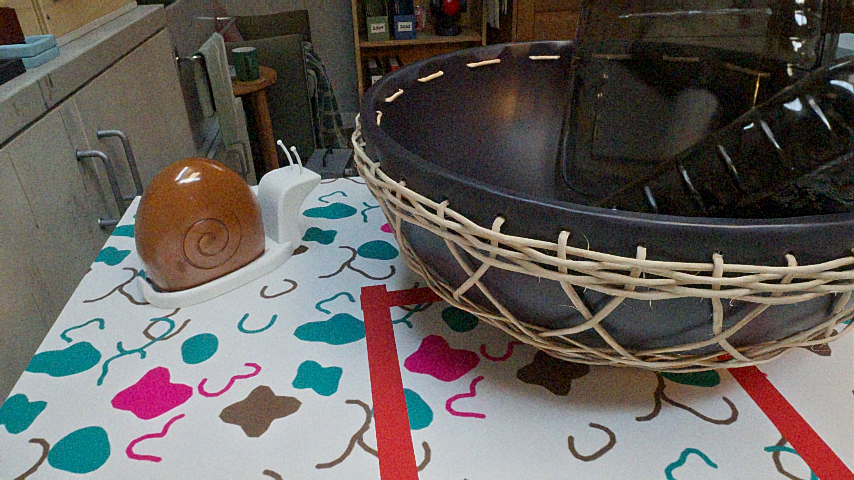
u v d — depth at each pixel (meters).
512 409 0.367
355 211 0.609
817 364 0.394
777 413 0.357
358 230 0.573
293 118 2.287
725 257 0.253
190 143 1.184
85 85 0.731
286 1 2.746
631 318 0.289
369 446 0.344
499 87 0.586
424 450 0.341
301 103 2.261
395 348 0.420
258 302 0.473
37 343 0.565
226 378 0.396
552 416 0.361
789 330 0.302
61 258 0.628
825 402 0.363
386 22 2.615
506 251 0.282
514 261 0.287
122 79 0.850
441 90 0.546
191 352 0.420
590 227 0.261
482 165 0.569
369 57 2.919
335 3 2.784
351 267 0.515
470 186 0.287
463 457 0.336
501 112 0.590
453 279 0.355
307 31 2.695
